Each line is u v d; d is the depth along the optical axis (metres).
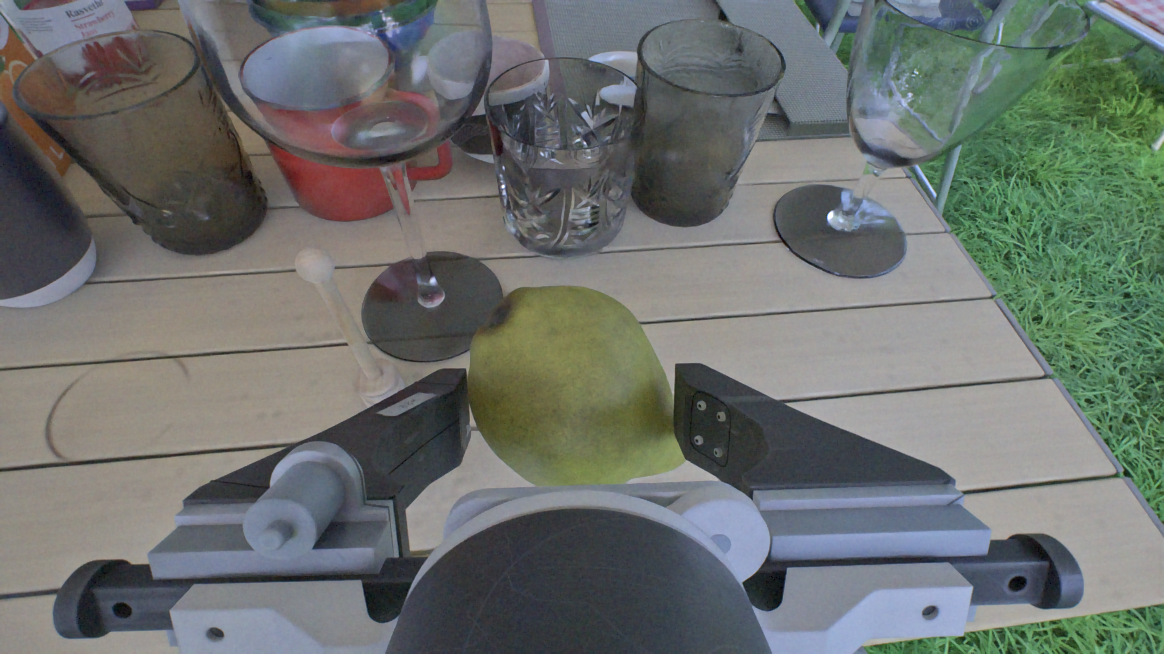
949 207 1.404
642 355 0.173
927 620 0.091
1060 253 1.301
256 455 0.253
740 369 0.290
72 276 0.294
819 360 0.295
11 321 0.291
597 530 0.070
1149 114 1.682
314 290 0.311
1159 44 1.486
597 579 0.061
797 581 0.092
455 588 0.066
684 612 0.060
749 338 0.302
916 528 0.097
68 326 0.291
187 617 0.088
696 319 0.313
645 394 0.168
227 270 0.318
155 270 0.316
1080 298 1.240
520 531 0.071
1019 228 1.369
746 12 0.502
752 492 0.108
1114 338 1.166
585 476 0.162
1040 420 0.279
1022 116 1.651
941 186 1.115
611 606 0.057
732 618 0.064
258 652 0.090
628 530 0.071
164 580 0.095
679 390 0.174
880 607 0.090
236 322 0.296
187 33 0.472
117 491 0.241
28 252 0.265
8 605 0.213
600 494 0.079
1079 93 1.740
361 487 0.103
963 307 0.321
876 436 0.270
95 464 0.248
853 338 0.305
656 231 0.349
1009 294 1.233
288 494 0.089
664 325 0.306
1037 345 1.142
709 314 0.312
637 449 0.168
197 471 0.248
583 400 0.155
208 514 0.102
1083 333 1.152
